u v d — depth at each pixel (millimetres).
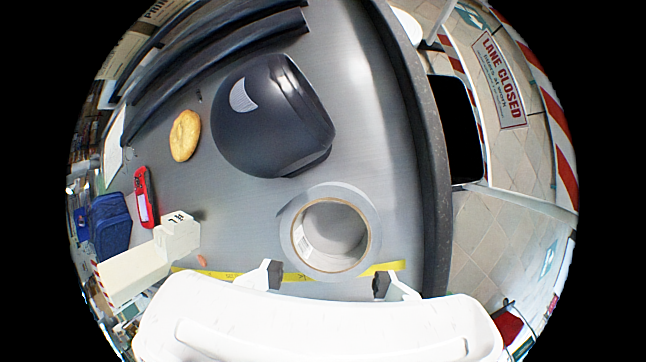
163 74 250
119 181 337
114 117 322
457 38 764
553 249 763
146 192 281
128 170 317
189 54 236
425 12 759
